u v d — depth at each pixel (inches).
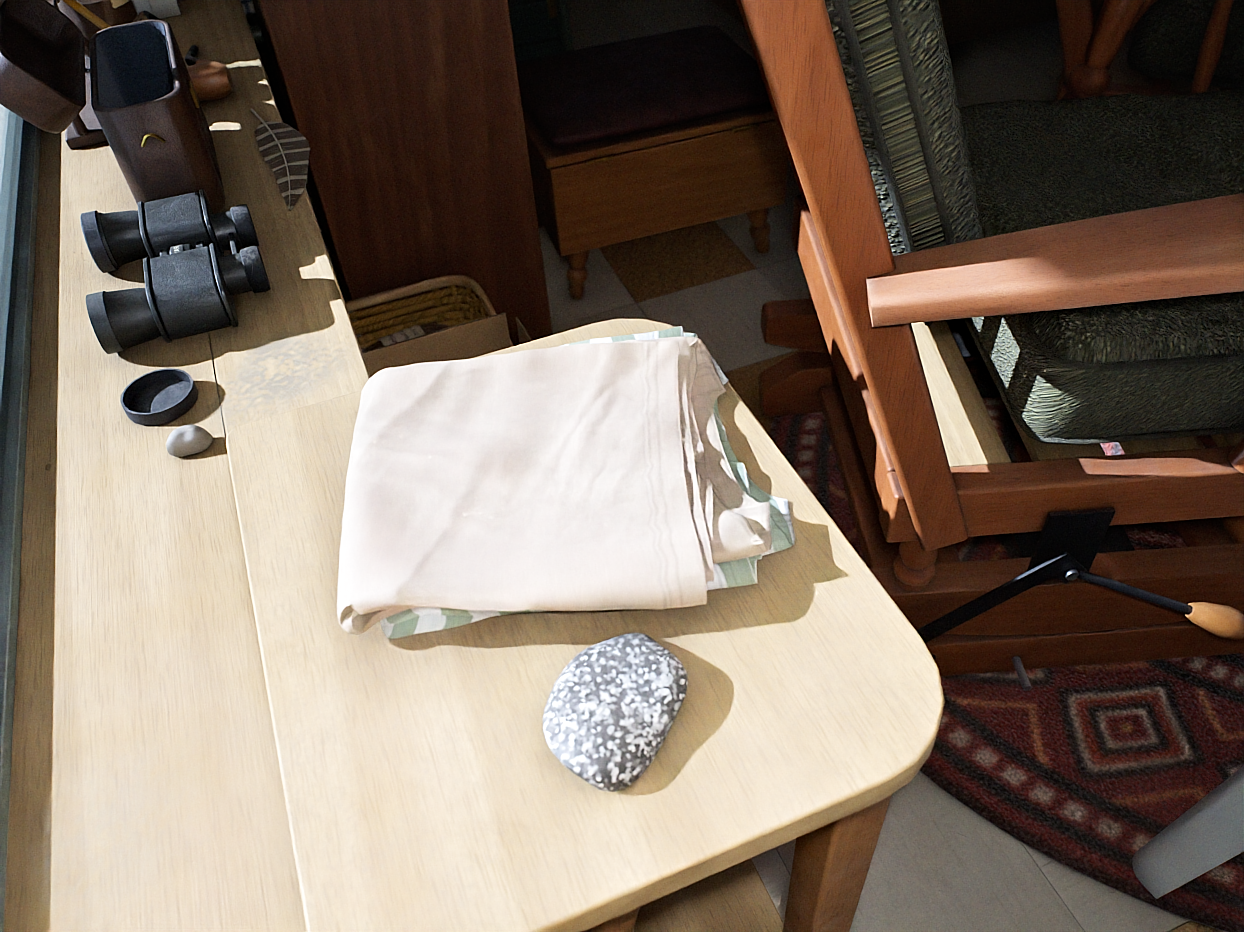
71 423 25.74
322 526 21.43
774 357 60.90
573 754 16.55
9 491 23.61
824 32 22.48
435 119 49.71
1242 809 32.44
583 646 18.89
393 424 21.98
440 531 19.87
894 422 31.39
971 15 83.16
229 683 19.85
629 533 19.53
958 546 49.51
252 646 20.46
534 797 16.79
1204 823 34.08
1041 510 35.30
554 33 74.68
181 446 24.34
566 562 18.79
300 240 31.43
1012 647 41.98
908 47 24.45
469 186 52.83
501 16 47.61
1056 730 42.20
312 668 18.87
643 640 18.22
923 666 18.19
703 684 18.17
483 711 18.01
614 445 21.45
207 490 23.74
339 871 16.07
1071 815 39.57
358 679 18.64
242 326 28.35
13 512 23.11
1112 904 37.26
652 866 15.86
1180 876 35.74
